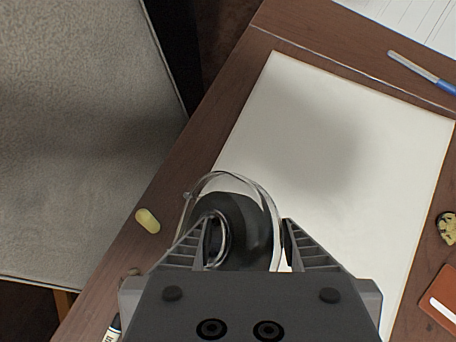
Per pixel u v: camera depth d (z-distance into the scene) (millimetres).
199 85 1333
